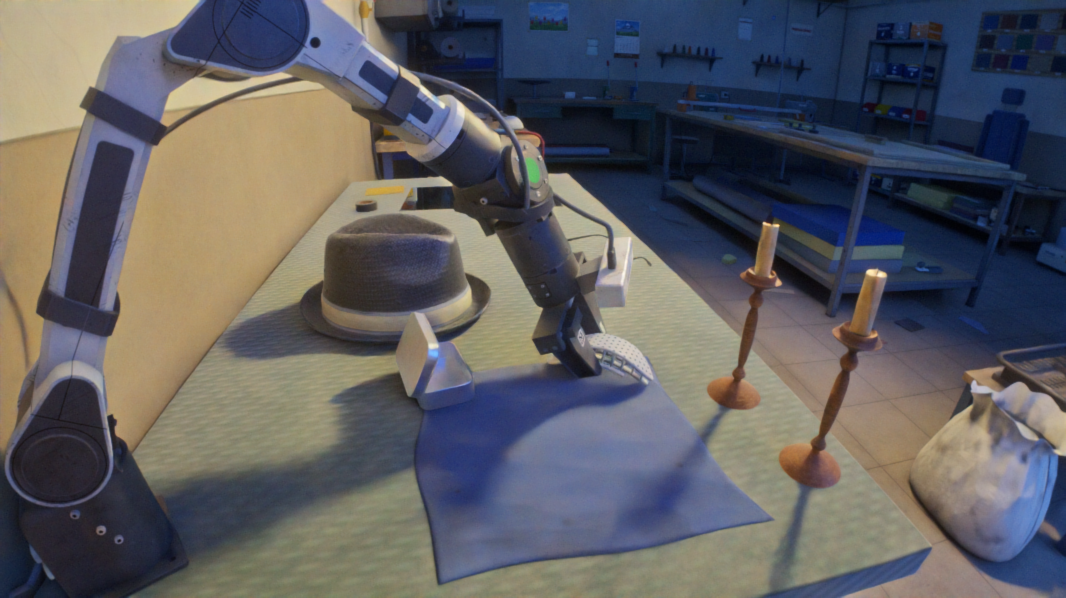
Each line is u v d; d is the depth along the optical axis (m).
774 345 2.165
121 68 0.214
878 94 5.350
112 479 0.274
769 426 0.460
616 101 5.388
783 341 2.196
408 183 1.486
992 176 2.101
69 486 0.240
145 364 0.469
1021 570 0.999
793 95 6.155
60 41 0.329
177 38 0.213
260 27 0.238
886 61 5.139
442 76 5.704
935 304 2.557
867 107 5.287
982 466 1.049
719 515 0.364
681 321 0.665
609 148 6.176
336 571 0.323
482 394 0.520
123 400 0.426
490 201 0.432
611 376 0.547
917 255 2.816
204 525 0.350
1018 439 0.976
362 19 1.582
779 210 2.866
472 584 0.318
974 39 3.912
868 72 5.492
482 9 4.923
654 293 0.748
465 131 0.374
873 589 1.036
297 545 0.341
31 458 0.222
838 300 2.372
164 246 0.516
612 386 0.530
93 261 0.236
